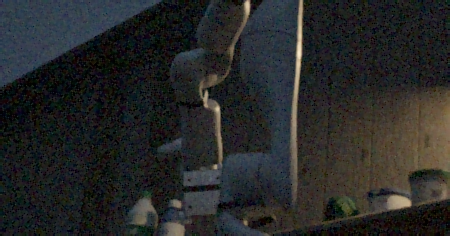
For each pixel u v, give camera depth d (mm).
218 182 1999
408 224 2457
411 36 2937
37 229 3829
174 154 2002
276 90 1610
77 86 3972
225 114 3351
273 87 1611
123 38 3756
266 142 3181
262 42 1637
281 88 1614
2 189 4078
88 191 3697
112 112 3762
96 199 3651
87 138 3812
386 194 2522
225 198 1566
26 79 3994
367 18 3075
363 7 3101
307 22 3241
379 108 2926
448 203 2329
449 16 2870
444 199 2340
